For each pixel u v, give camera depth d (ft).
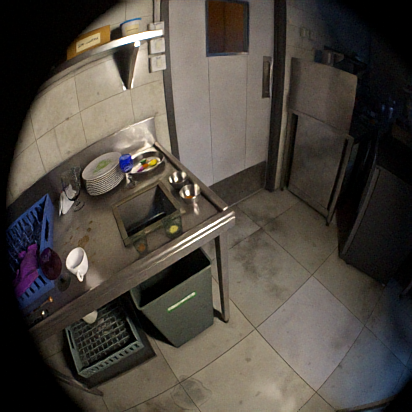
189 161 4.930
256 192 7.359
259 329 4.220
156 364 3.587
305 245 5.770
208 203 2.574
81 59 1.385
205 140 4.900
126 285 1.845
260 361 3.723
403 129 6.331
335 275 5.052
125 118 3.150
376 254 4.438
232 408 3.023
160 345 3.899
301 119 5.596
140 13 2.055
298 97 5.098
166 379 3.380
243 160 6.089
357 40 5.869
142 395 3.037
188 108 4.147
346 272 5.086
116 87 2.701
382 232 4.066
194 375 3.501
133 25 1.759
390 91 7.322
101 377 2.639
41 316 1.335
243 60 4.209
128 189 2.821
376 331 3.803
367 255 4.656
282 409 2.946
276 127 5.866
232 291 4.872
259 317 4.414
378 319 4.012
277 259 5.476
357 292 4.638
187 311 3.229
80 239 2.161
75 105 2.331
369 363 3.285
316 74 4.262
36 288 1.447
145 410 2.801
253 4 3.261
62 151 2.556
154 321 2.768
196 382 3.397
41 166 2.327
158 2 2.082
